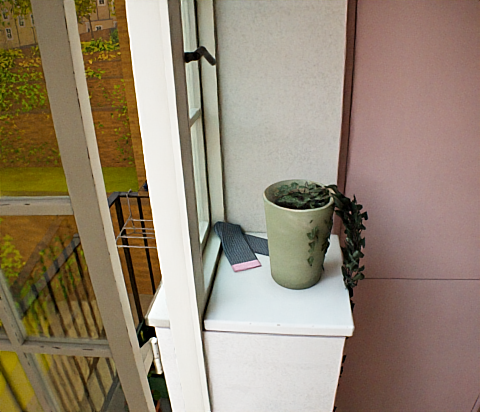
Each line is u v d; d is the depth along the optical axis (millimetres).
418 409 1334
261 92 845
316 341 720
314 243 736
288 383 782
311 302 763
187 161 607
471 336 1155
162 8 480
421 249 1036
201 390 820
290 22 773
